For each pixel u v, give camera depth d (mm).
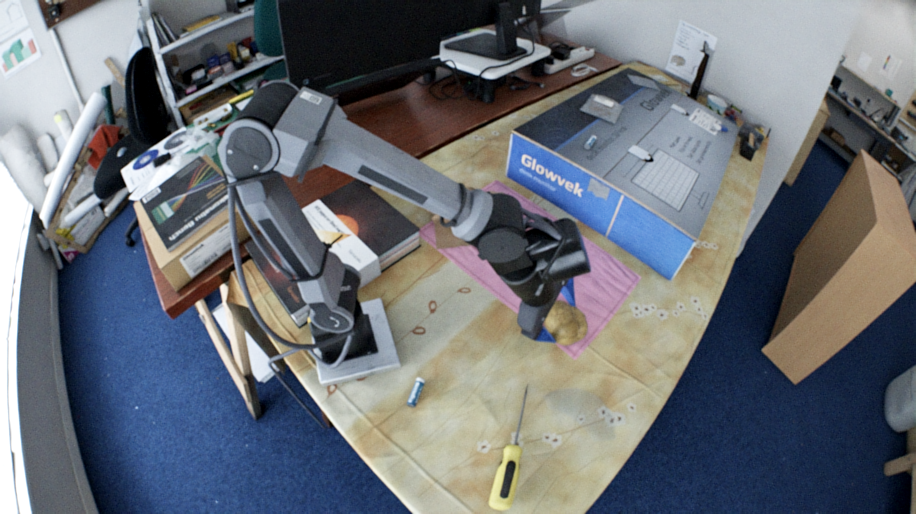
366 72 892
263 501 1038
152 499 942
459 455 540
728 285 1666
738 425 1181
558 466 523
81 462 937
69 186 1500
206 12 1953
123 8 1455
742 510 932
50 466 731
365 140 354
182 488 1006
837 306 969
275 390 1327
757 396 1253
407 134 1065
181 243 685
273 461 1144
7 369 717
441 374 630
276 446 1183
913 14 1387
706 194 747
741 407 1233
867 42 1999
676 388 1330
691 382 1341
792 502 886
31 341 1025
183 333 1450
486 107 1177
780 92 1166
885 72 1973
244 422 1228
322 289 485
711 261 794
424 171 386
